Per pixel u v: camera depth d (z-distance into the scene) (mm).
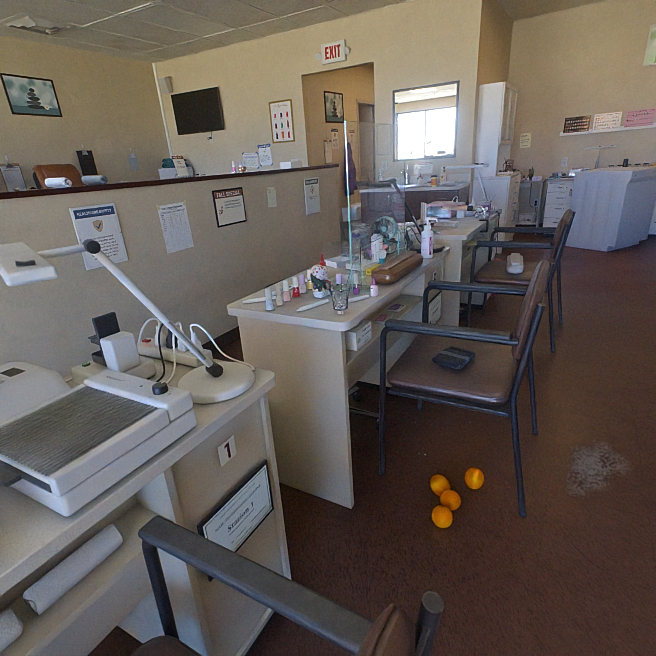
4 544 613
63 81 5726
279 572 1259
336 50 5314
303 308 1458
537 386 2380
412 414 2202
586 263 4676
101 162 6278
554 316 3320
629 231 5043
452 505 1565
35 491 661
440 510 1502
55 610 704
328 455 1598
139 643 1237
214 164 6896
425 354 1787
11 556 593
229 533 996
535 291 1325
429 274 2156
